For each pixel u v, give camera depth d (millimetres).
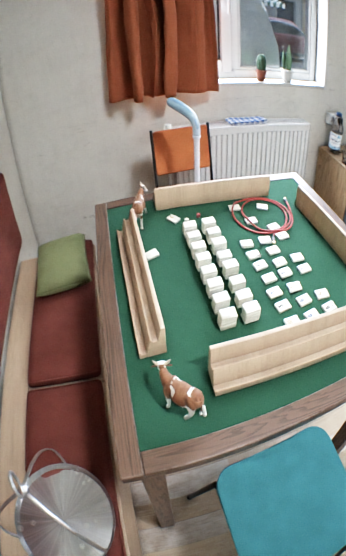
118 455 536
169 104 1224
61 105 1514
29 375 1010
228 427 563
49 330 1144
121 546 630
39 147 1610
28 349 1132
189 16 1273
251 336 620
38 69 1368
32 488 724
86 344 1086
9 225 1256
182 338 722
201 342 711
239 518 669
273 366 633
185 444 546
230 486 736
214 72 1494
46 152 1637
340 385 587
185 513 1054
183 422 581
